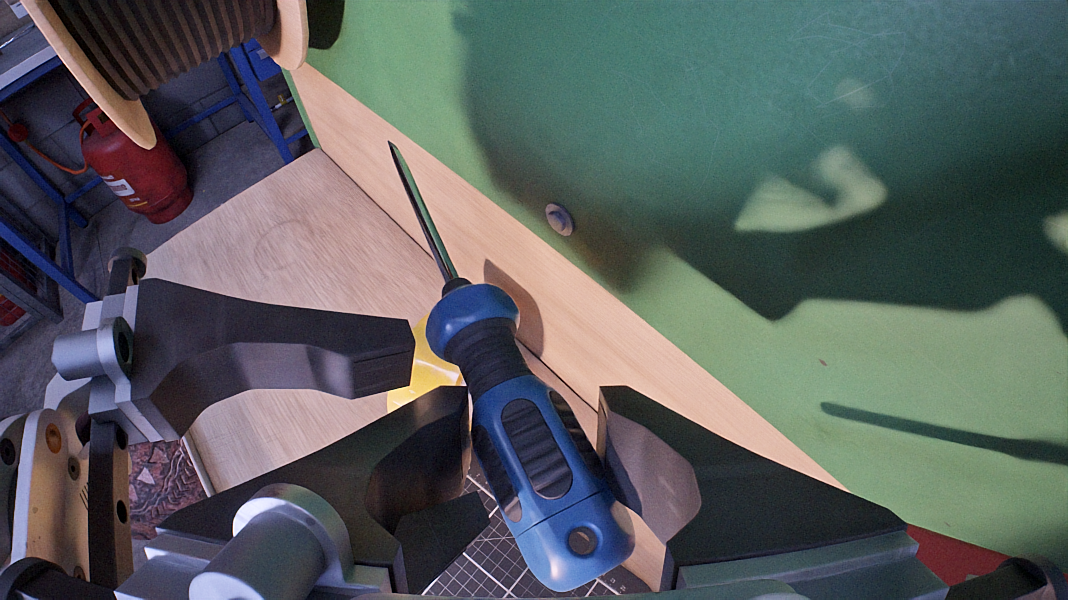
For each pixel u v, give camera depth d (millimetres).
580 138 183
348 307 449
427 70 239
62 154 1408
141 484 790
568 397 398
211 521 58
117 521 74
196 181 1764
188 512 59
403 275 472
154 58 214
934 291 103
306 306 449
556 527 101
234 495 66
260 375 118
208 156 1868
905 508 156
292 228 512
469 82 217
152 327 98
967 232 88
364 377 125
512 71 187
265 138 1925
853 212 112
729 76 116
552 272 291
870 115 92
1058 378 83
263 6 246
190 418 107
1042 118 62
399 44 244
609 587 306
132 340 94
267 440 366
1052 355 82
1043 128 63
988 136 73
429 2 196
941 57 72
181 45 223
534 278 318
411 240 500
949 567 88
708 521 64
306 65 424
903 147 90
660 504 95
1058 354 81
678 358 239
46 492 61
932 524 147
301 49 271
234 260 484
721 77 118
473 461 361
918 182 92
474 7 176
